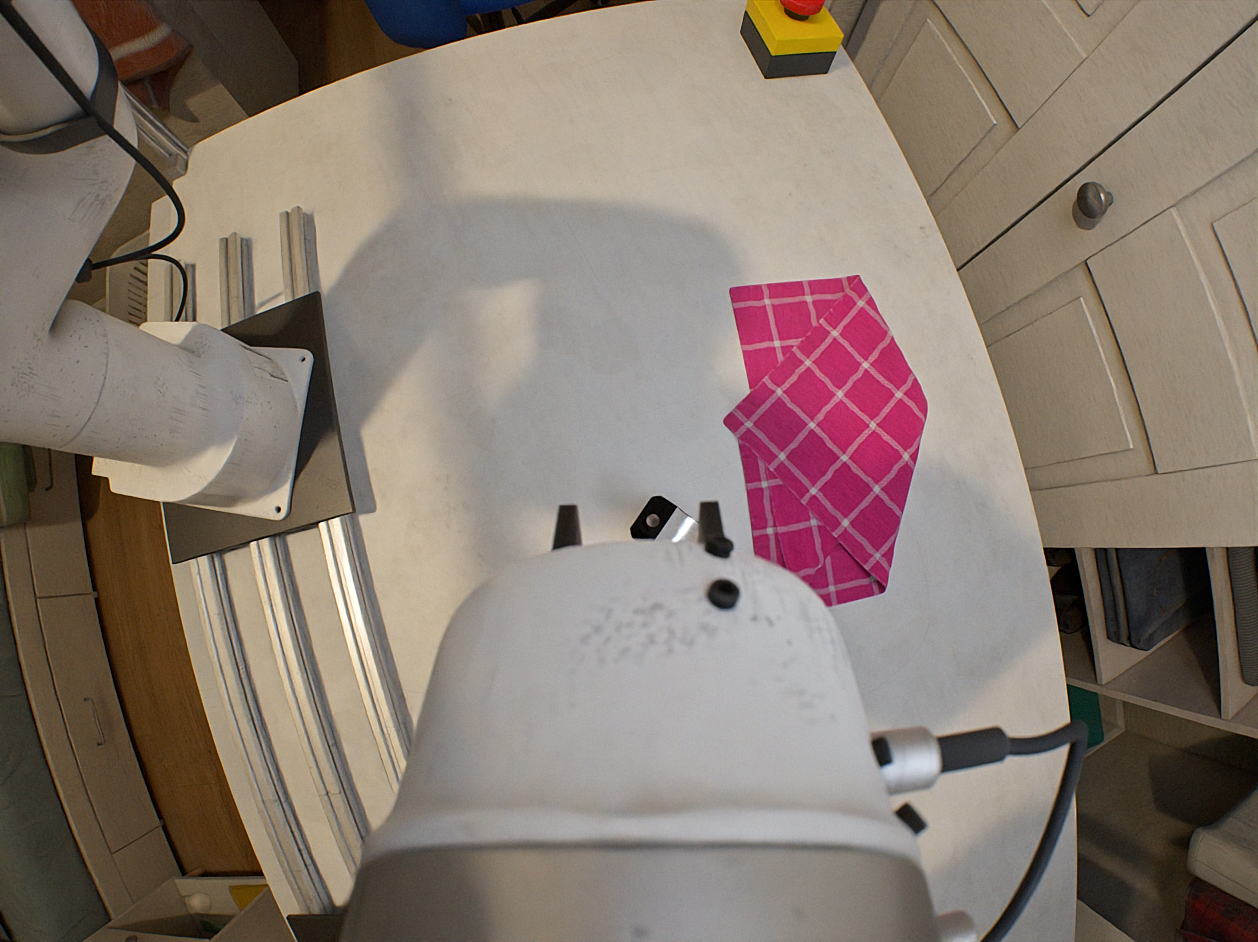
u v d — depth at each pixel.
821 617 0.090
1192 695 0.667
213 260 0.440
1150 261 0.358
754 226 0.440
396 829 0.052
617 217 0.440
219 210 0.446
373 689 0.383
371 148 0.450
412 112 0.455
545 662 0.075
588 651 0.075
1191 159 0.277
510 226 0.440
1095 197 0.370
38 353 0.179
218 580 0.400
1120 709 1.167
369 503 0.415
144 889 1.010
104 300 1.299
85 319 0.212
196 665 0.403
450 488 0.417
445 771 0.066
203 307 0.435
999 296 0.581
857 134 0.452
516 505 0.415
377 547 0.412
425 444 0.420
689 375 0.426
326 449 0.393
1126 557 0.804
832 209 0.442
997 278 0.574
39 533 1.109
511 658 0.078
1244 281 0.270
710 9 0.469
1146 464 0.430
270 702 0.397
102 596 1.298
